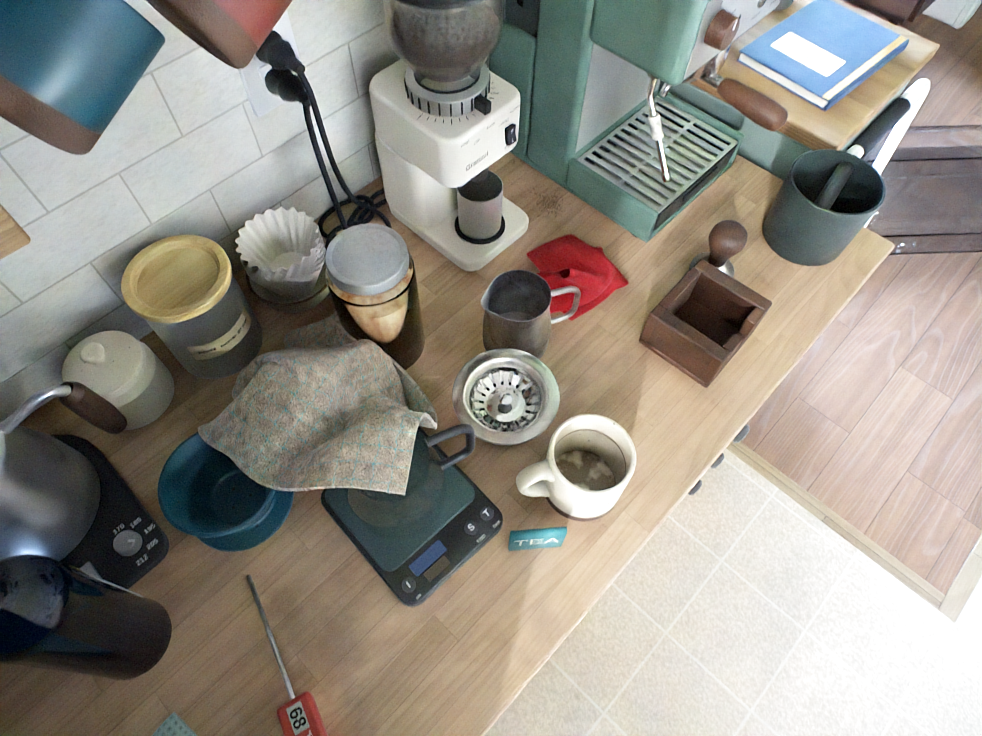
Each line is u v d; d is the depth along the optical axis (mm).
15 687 604
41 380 728
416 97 691
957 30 2633
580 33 718
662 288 840
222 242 798
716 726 1384
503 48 820
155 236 721
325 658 617
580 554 667
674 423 742
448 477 683
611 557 666
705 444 729
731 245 773
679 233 887
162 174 679
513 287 764
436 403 755
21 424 740
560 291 733
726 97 759
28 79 347
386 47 797
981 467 1681
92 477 665
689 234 886
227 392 761
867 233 888
